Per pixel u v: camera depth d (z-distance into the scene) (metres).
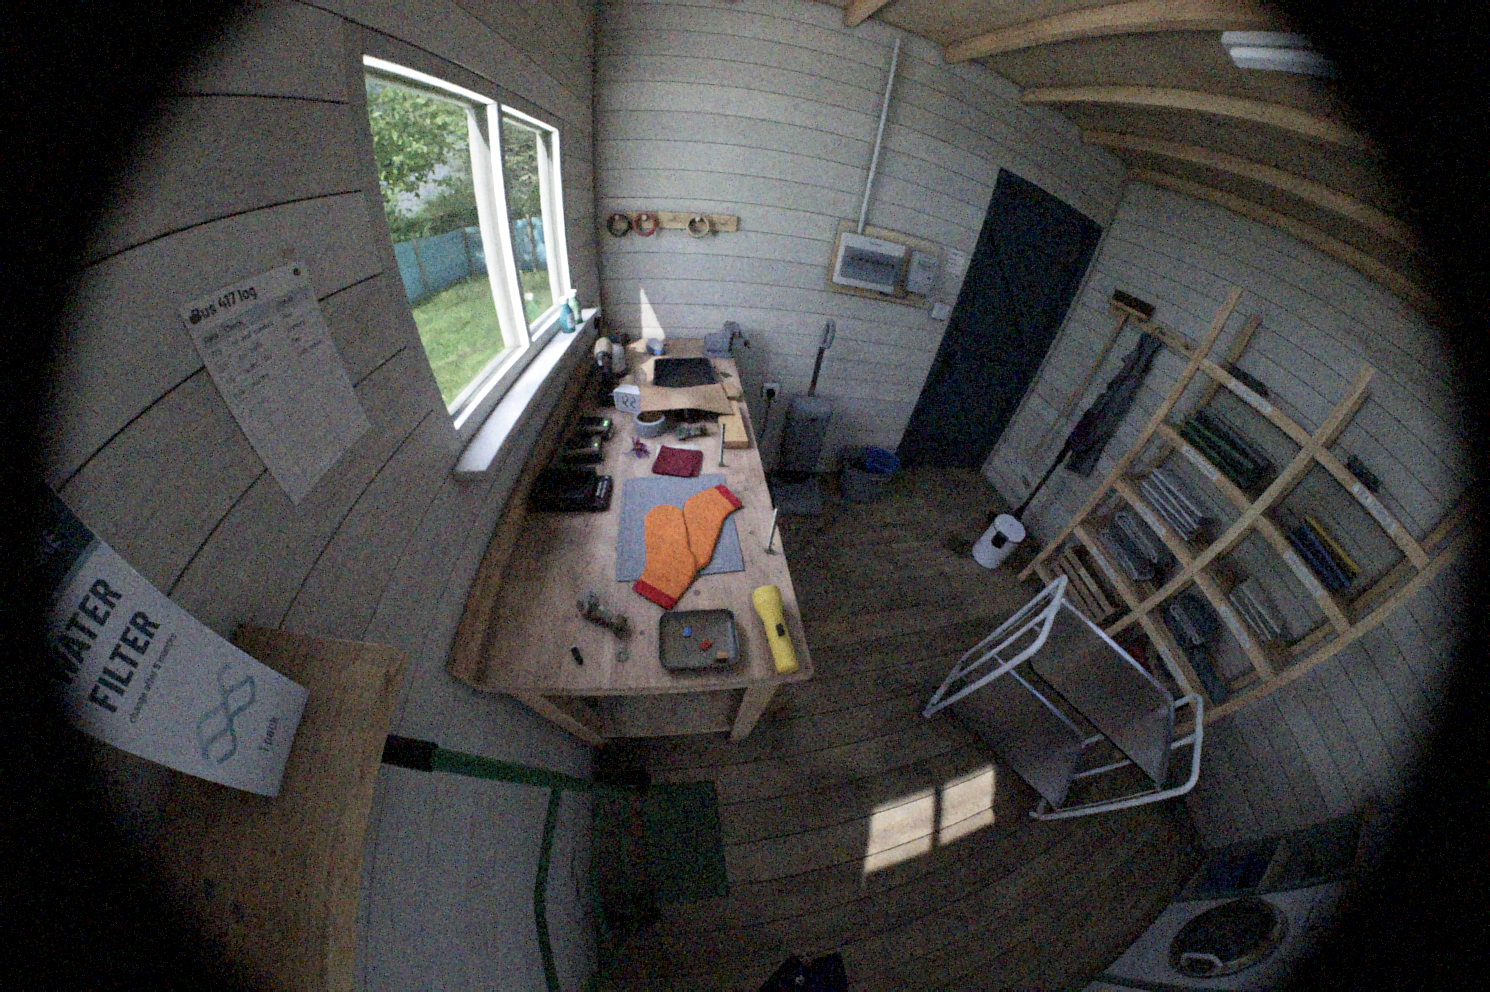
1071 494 1.920
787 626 0.655
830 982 0.606
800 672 0.591
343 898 0.066
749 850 0.937
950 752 1.219
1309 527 0.496
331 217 0.188
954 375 2.069
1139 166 0.967
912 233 1.407
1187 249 0.936
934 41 0.764
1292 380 0.609
